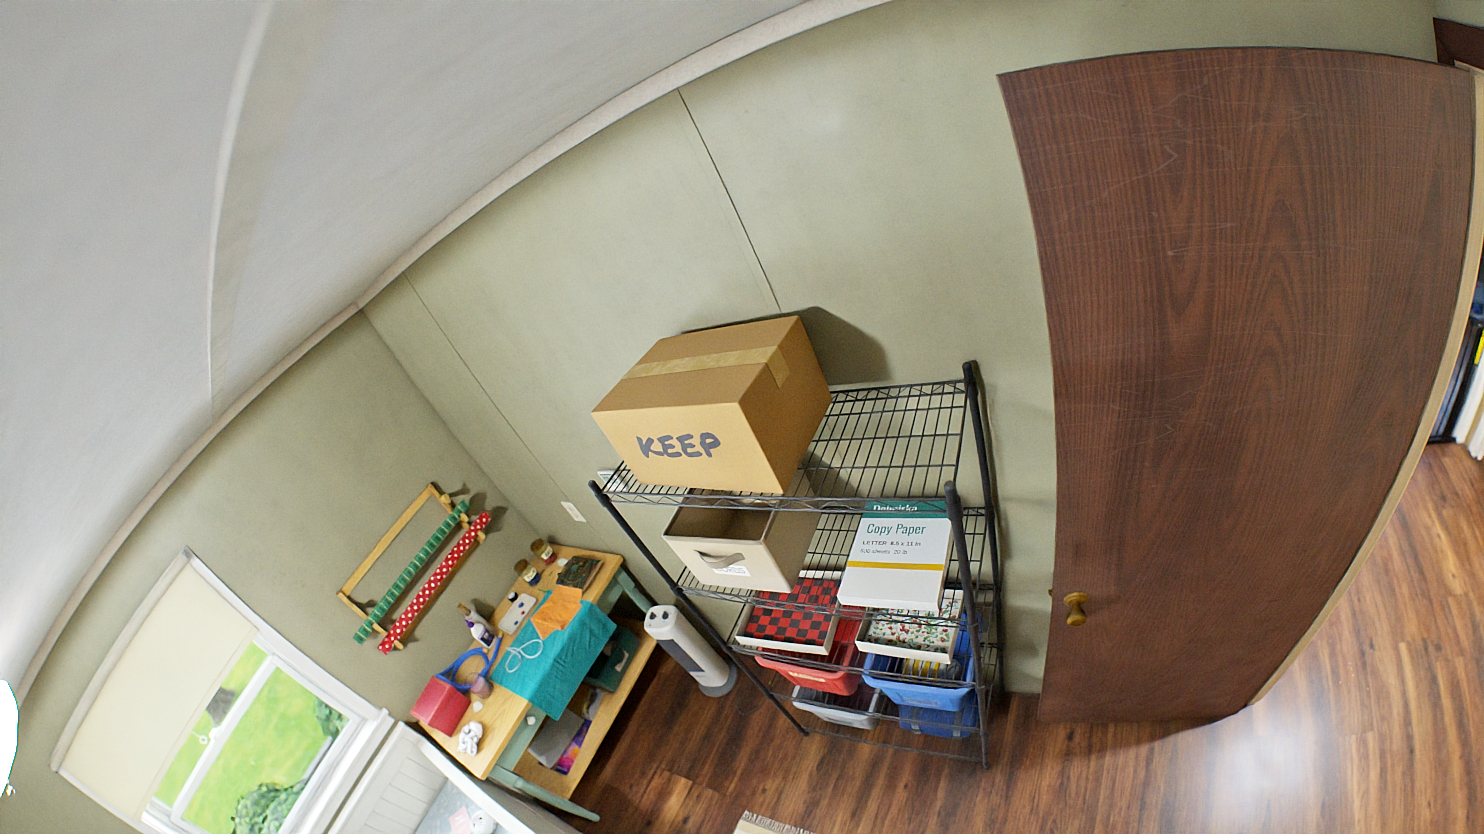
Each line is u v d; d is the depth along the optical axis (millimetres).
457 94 316
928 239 785
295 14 95
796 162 786
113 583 850
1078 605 1005
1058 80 446
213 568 1193
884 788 1622
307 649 1455
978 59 555
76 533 386
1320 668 978
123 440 356
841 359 1030
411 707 1779
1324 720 845
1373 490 496
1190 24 364
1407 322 325
